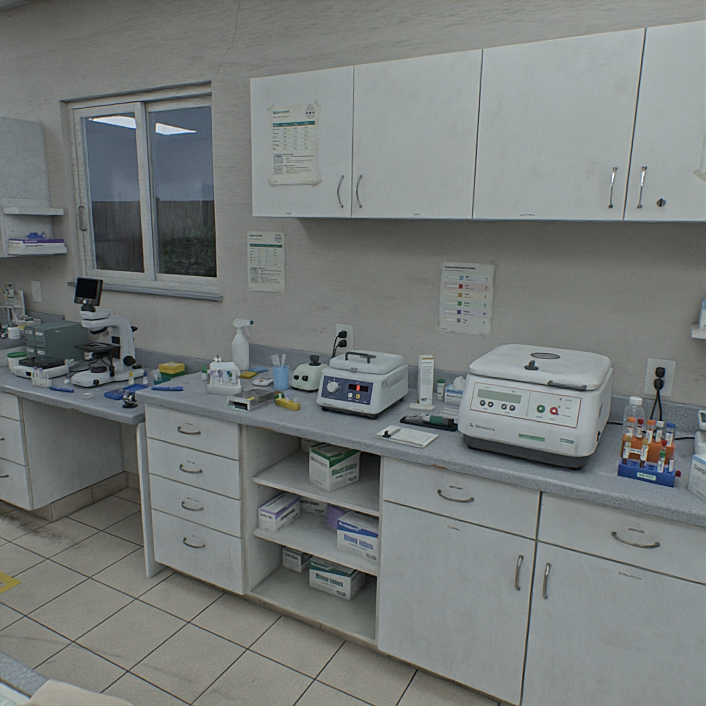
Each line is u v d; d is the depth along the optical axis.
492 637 1.795
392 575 1.934
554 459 1.633
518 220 1.981
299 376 2.375
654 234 1.915
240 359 2.680
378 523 2.115
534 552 1.685
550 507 1.630
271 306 2.727
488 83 1.771
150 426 2.381
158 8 2.725
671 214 1.603
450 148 1.863
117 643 2.188
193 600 2.447
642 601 1.555
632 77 1.588
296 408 2.123
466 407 1.734
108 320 2.847
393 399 2.133
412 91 1.888
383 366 2.065
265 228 2.661
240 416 2.078
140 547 2.841
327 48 2.351
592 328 2.061
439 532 1.817
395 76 1.906
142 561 2.721
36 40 3.163
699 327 1.818
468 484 1.738
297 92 2.091
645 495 1.493
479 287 2.229
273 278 2.689
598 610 1.617
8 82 3.340
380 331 2.473
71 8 2.994
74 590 2.498
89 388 2.778
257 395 2.158
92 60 2.990
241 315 2.824
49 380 2.779
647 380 2.001
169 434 2.334
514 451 1.687
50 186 3.330
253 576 2.320
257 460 2.249
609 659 1.628
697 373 1.929
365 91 1.966
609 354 2.050
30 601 2.420
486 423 1.698
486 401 1.705
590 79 1.637
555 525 1.632
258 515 2.288
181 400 2.220
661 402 1.979
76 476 3.157
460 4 2.074
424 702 1.943
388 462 1.860
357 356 2.195
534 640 1.728
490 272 2.197
